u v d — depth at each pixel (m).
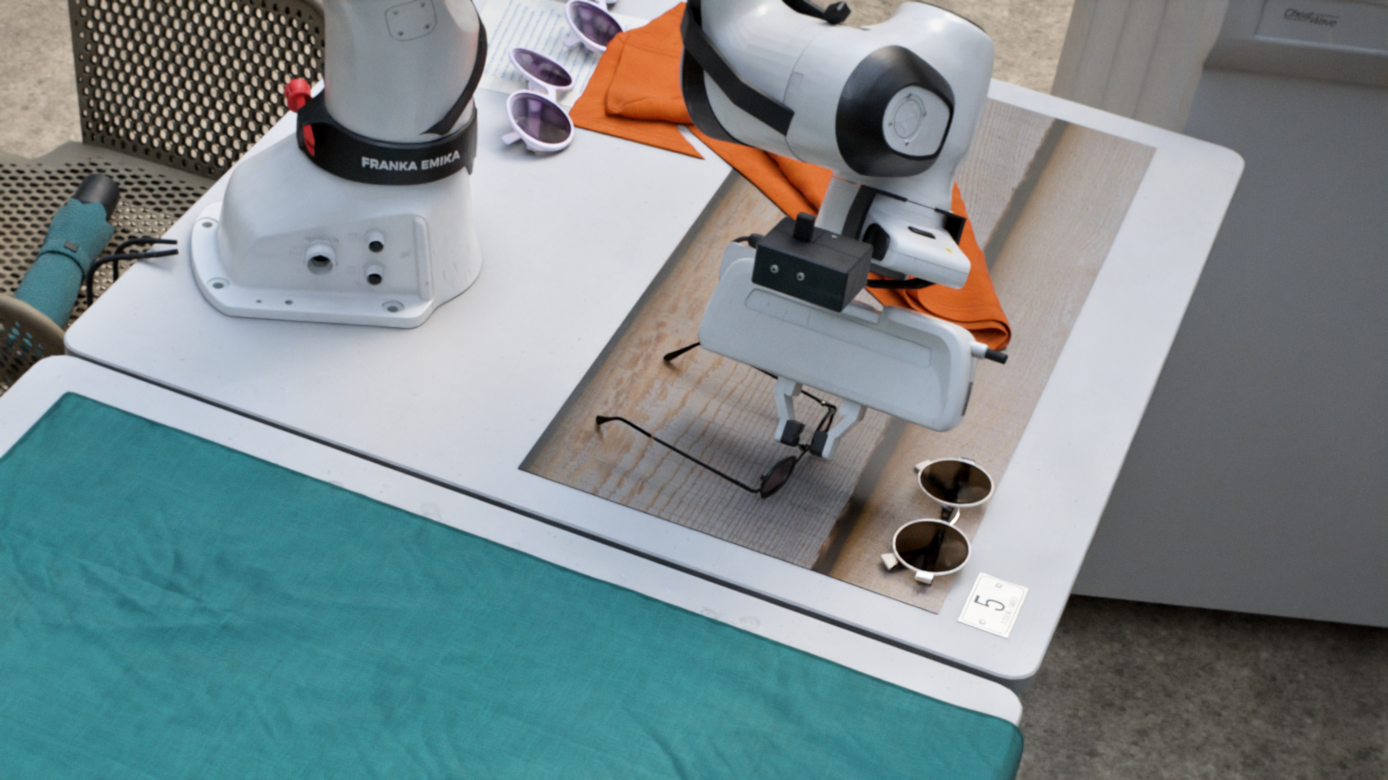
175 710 1.554
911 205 1.714
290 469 1.734
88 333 1.824
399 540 1.692
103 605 1.616
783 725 1.601
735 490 1.770
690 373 1.864
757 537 1.735
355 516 1.705
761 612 1.680
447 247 1.873
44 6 3.542
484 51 1.813
